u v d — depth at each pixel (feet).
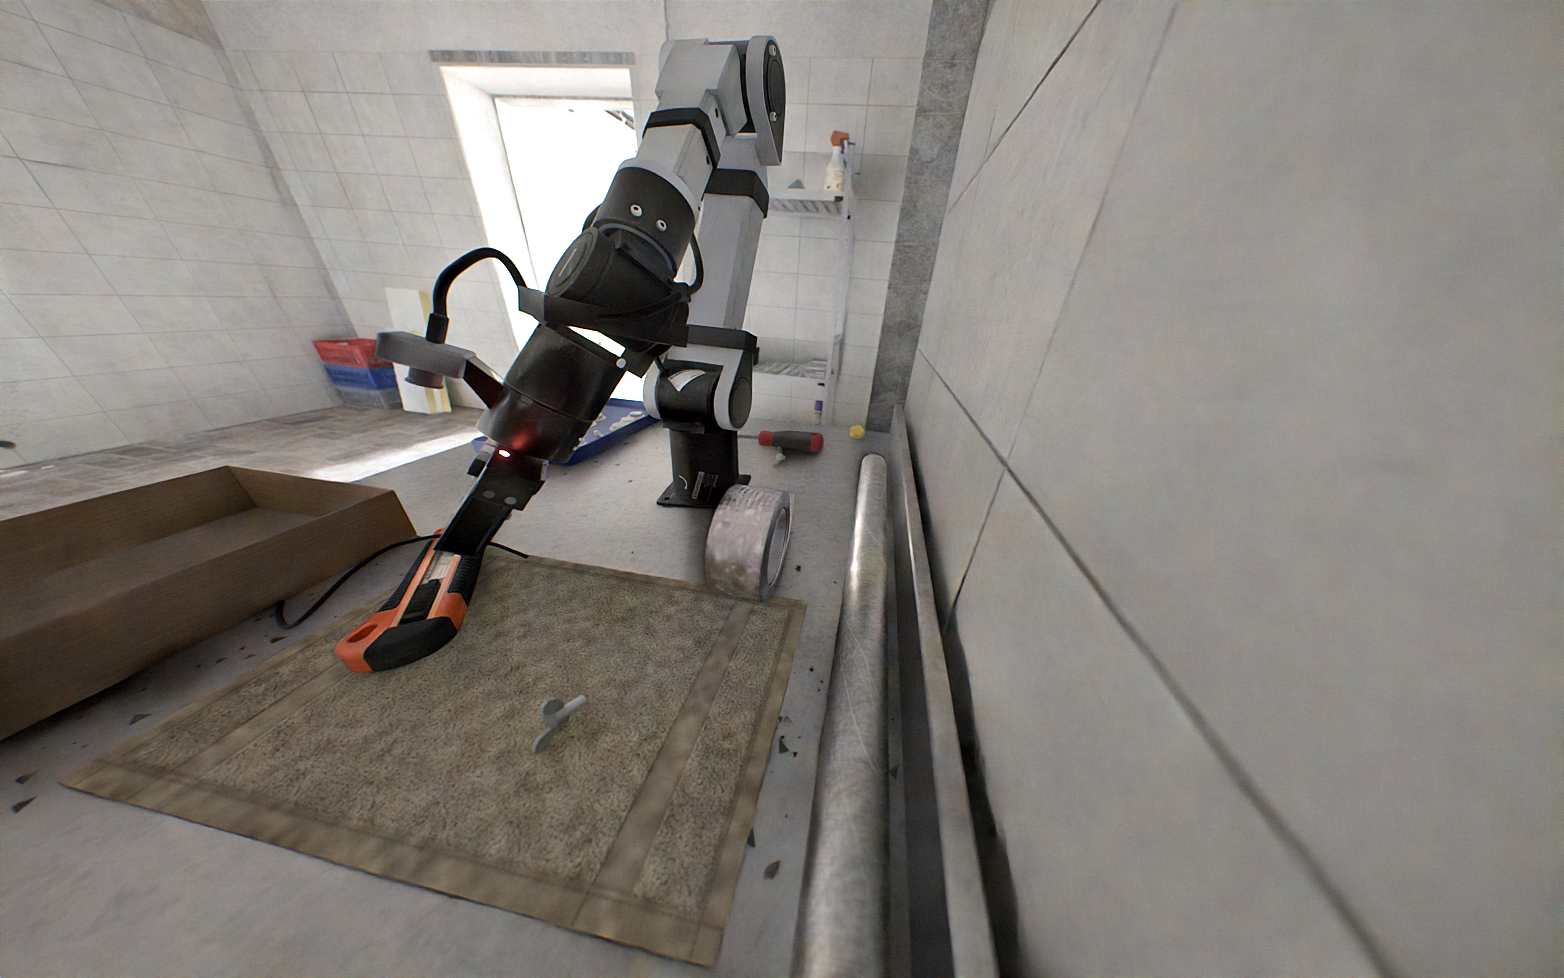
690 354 1.243
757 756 0.648
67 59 6.065
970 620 0.657
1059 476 0.441
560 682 0.741
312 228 8.798
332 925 0.458
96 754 0.593
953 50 1.664
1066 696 0.367
